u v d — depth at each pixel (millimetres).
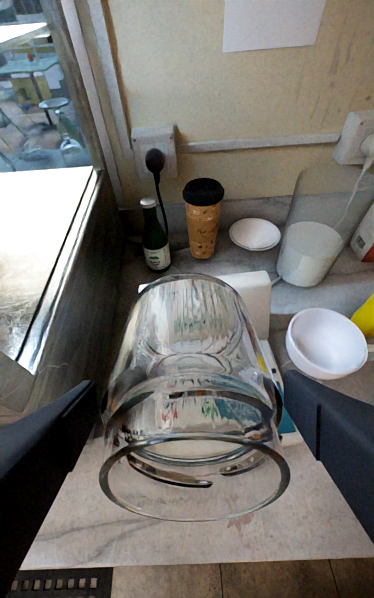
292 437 320
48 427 66
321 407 70
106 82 415
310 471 330
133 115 462
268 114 468
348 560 901
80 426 80
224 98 447
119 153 513
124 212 600
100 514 314
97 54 397
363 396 383
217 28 379
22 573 920
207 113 463
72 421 75
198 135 491
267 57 406
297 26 379
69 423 73
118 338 469
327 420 67
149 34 381
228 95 443
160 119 468
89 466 346
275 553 285
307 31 384
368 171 559
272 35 386
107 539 300
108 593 882
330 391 75
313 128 489
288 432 322
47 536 304
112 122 470
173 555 288
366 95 450
